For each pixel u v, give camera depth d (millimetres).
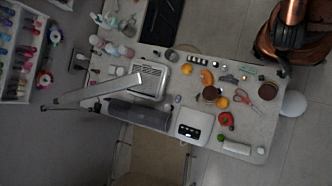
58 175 1530
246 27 1915
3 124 1081
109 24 1362
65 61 1338
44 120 1303
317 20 890
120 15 1457
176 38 2124
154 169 1634
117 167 2262
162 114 1268
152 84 1271
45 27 1159
